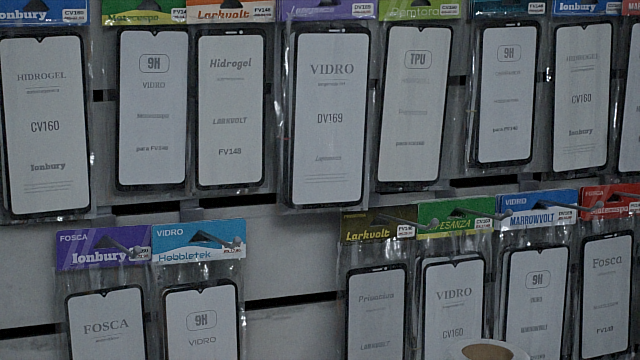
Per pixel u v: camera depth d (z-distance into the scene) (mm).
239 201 1039
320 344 1087
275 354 1071
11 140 914
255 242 1036
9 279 958
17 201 927
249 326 1054
